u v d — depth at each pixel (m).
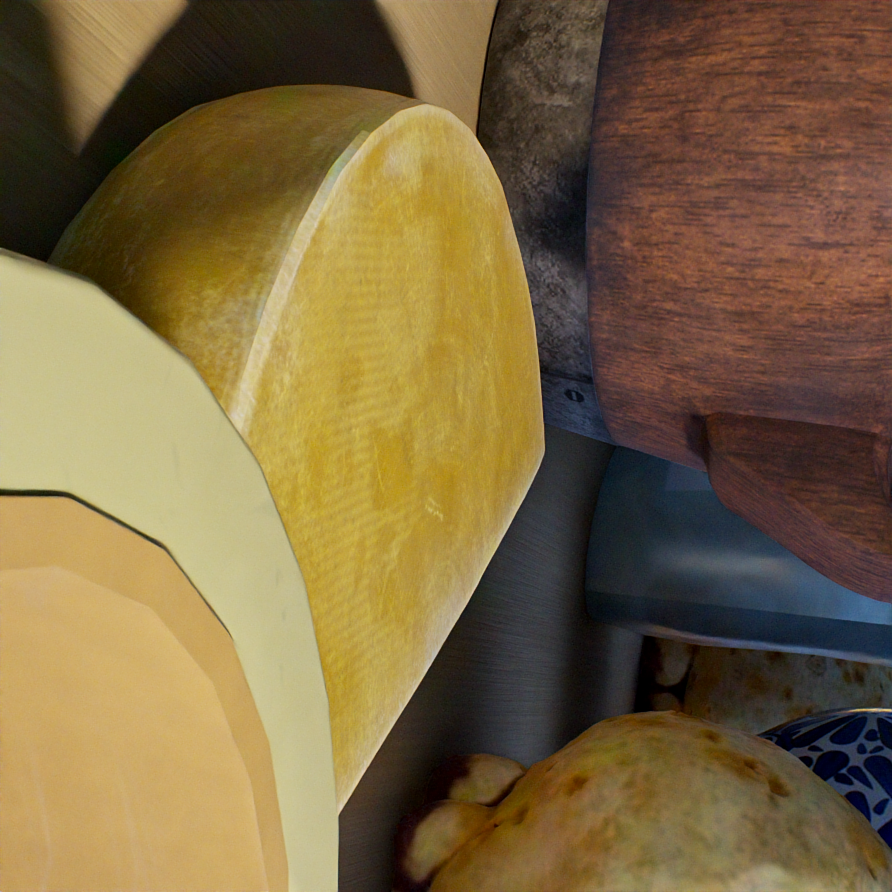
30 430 0.061
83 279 0.065
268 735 0.089
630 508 0.436
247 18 0.187
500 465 0.214
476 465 0.200
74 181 0.152
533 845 0.256
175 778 0.088
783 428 0.279
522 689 0.369
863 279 0.260
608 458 0.454
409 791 0.284
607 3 0.279
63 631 0.078
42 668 0.084
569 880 0.247
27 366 0.061
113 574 0.068
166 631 0.075
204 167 0.147
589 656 0.453
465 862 0.261
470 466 0.197
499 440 0.212
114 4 0.156
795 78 0.258
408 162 0.167
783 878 0.240
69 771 0.090
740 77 0.262
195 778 0.087
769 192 0.260
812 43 0.258
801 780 0.265
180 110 0.172
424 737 0.291
